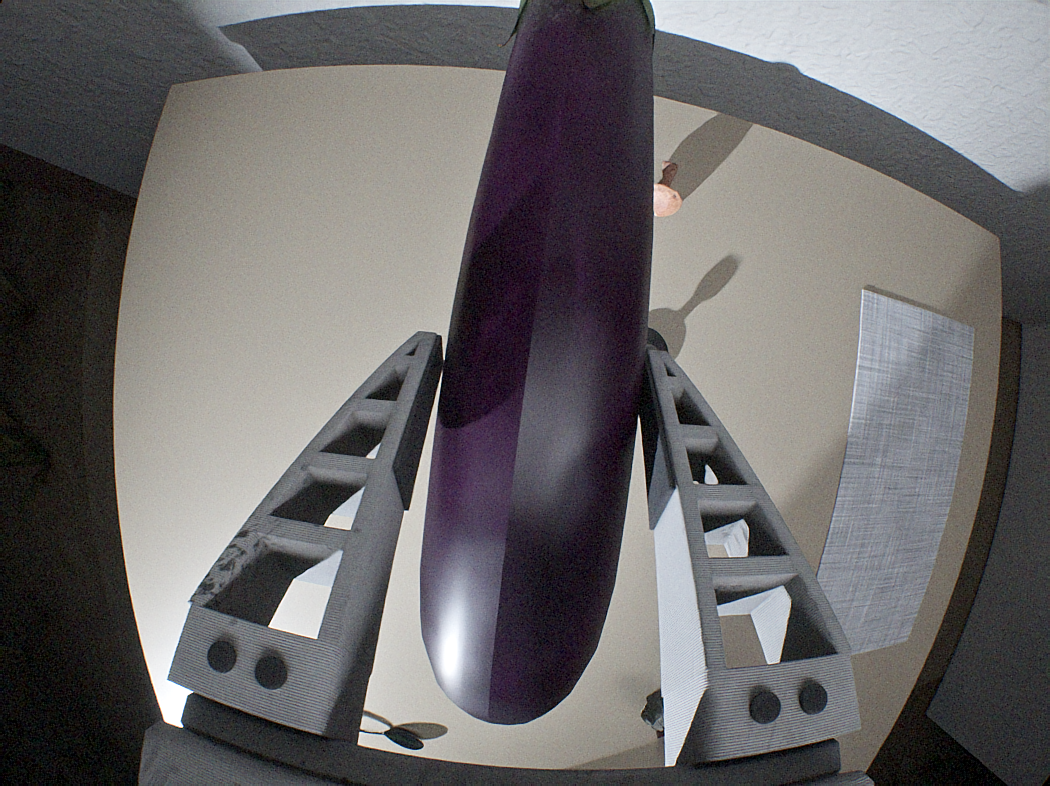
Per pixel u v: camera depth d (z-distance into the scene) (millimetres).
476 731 452
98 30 313
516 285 81
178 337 406
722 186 426
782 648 62
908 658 489
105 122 560
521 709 101
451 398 90
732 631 460
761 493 72
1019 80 254
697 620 56
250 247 405
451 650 97
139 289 398
